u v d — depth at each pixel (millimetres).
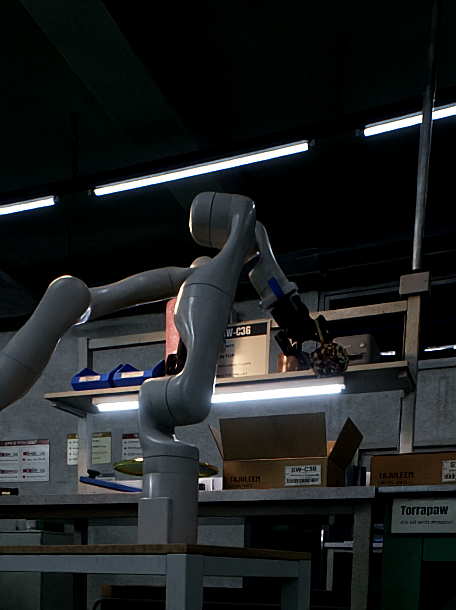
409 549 1492
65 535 5369
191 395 1027
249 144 3311
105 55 2942
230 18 3066
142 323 5208
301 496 1542
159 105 3211
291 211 4516
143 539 1061
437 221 4415
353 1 2979
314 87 3438
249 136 3795
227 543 5039
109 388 2295
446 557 1465
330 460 1778
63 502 1775
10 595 5214
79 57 2959
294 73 3354
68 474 5516
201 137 3553
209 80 3407
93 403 2337
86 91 3508
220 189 3843
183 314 1075
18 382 1405
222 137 3798
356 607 1541
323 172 4098
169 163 3464
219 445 1870
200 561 883
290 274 4483
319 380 2049
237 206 1127
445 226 3947
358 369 1990
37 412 5595
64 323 1398
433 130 3735
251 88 3451
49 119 3718
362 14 3039
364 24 3086
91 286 4804
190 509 1060
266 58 3269
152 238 4906
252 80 3401
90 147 3928
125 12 2860
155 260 5144
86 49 2917
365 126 3128
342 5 2997
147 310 5188
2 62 3356
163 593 2611
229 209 1128
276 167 4058
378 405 4594
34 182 4282
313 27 3102
